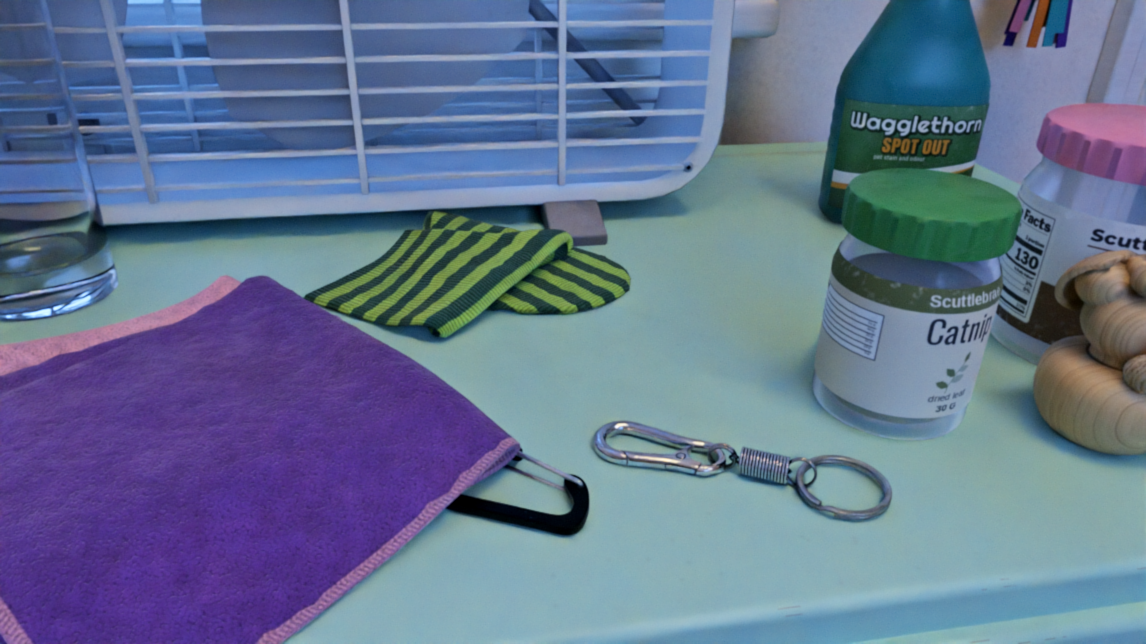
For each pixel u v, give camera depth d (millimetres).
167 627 199
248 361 288
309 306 318
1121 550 241
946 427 286
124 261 419
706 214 492
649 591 225
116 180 461
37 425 253
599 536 244
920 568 234
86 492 224
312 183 437
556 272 403
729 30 437
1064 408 279
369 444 253
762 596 223
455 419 263
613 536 244
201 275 405
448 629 212
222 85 425
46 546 207
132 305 375
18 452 241
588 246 445
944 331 264
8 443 245
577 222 451
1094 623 237
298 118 442
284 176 471
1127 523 252
